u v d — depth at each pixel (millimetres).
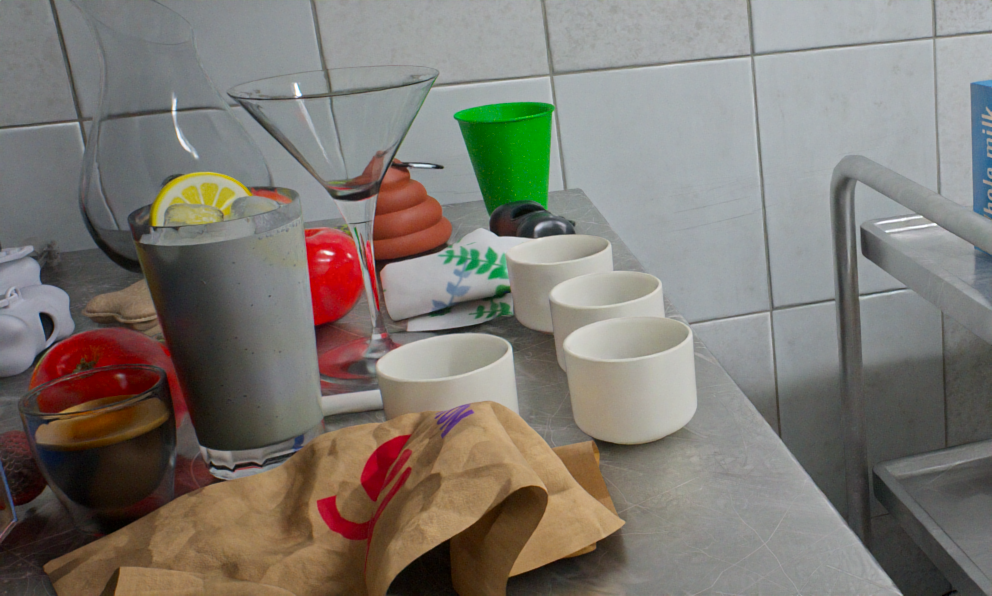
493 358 664
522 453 528
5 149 1065
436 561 546
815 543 545
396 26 1145
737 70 1265
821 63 1292
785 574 522
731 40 1254
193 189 619
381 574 448
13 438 598
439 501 464
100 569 536
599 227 1064
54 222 1093
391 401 618
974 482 1292
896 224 1242
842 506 1444
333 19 1126
